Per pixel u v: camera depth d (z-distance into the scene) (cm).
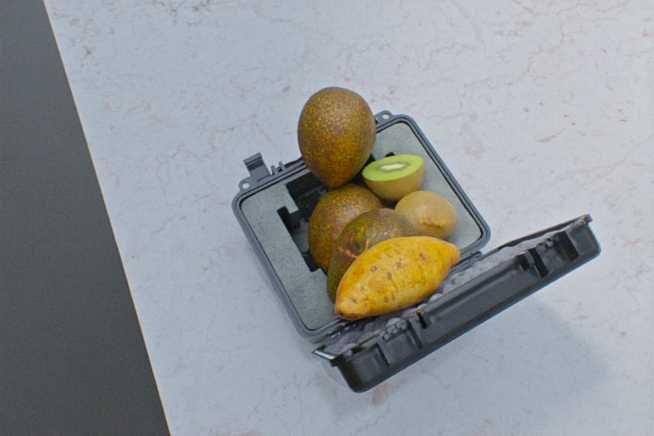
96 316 153.1
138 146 68.9
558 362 60.7
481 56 74.0
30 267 157.6
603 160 69.0
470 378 60.0
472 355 60.8
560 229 42.2
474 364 60.5
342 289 45.1
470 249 58.0
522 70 73.3
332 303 56.2
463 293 39.8
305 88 72.0
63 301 154.4
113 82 71.9
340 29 75.2
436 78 72.8
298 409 58.7
